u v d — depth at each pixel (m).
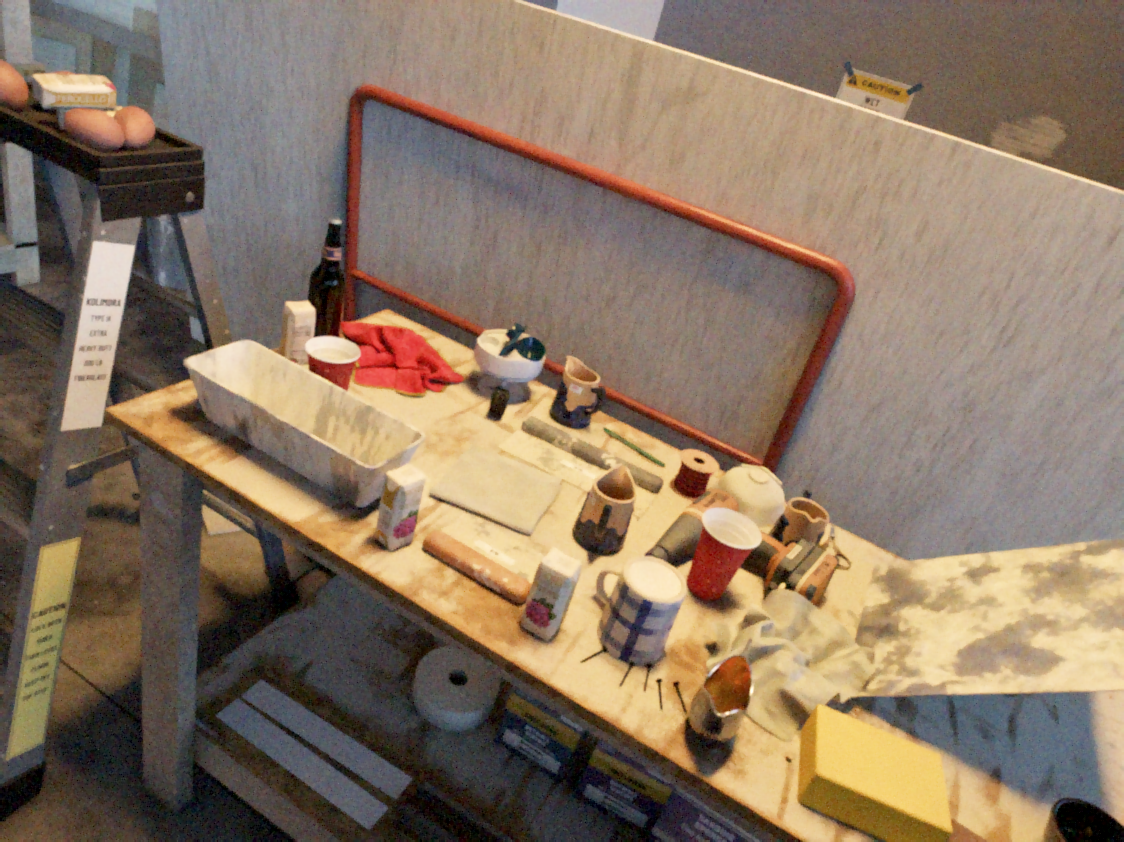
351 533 0.993
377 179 1.838
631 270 1.618
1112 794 0.934
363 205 1.896
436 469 1.158
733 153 1.408
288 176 1.975
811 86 3.239
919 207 1.299
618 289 1.654
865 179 1.320
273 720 1.457
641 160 1.499
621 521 1.064
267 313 2.262
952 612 1.037
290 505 1.008
